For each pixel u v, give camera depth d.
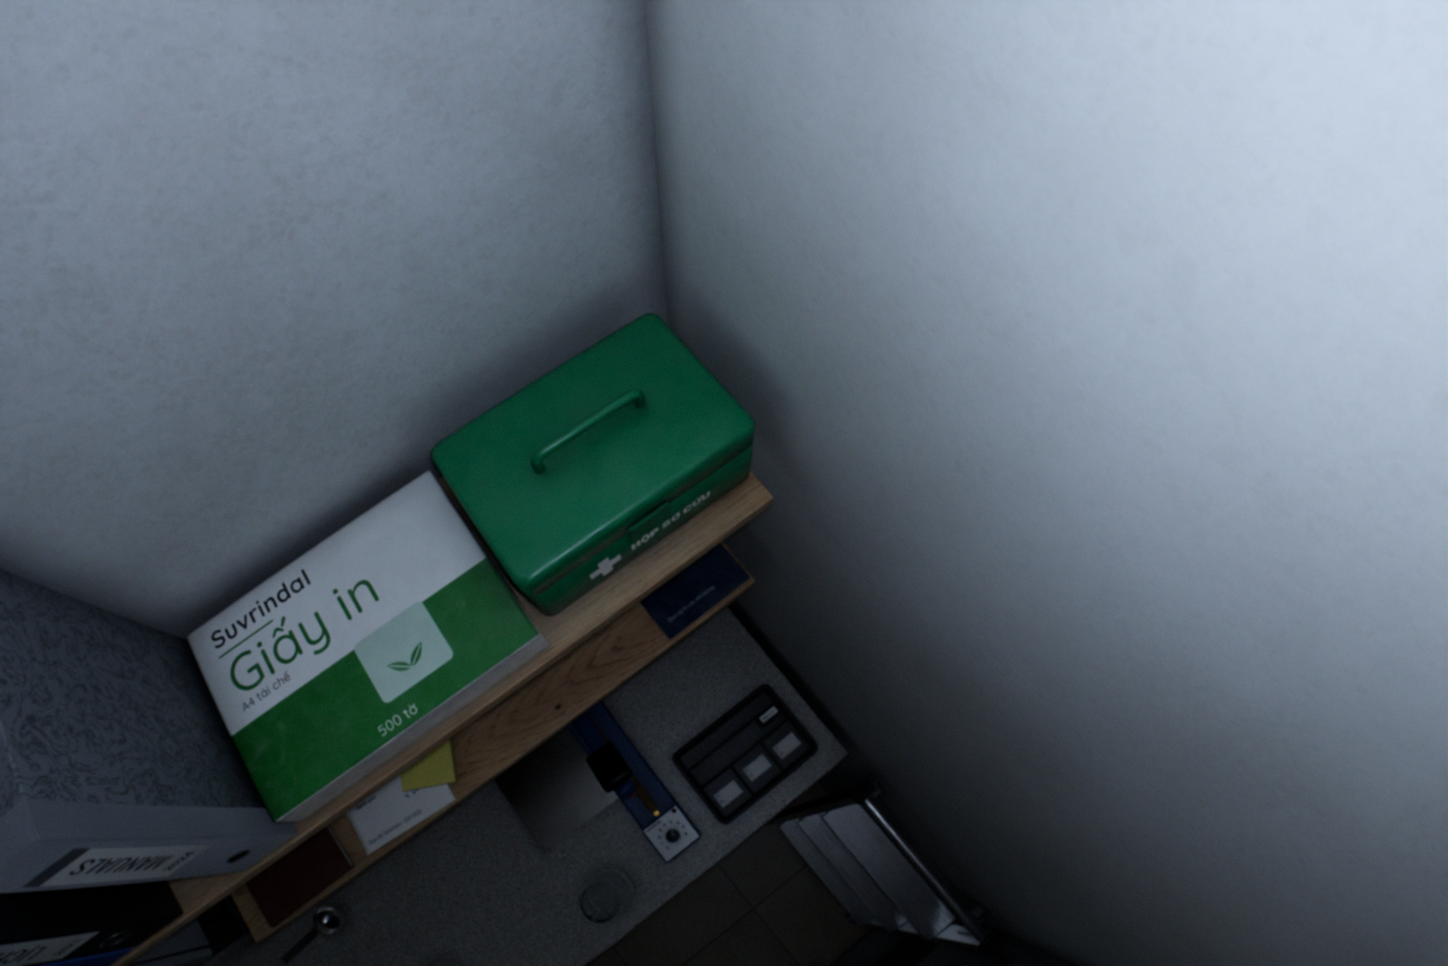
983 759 0.818
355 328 0.525
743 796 1.322
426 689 0.610
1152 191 0.261
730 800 1.317
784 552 0.988
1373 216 0.194
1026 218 0.324
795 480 0.790
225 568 0.618
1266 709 0.367
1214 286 0.262
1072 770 0.632
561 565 0.602
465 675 0.617
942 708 0.832
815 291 0.524
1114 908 0.741
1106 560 0.424
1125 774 0.551
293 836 0.593
